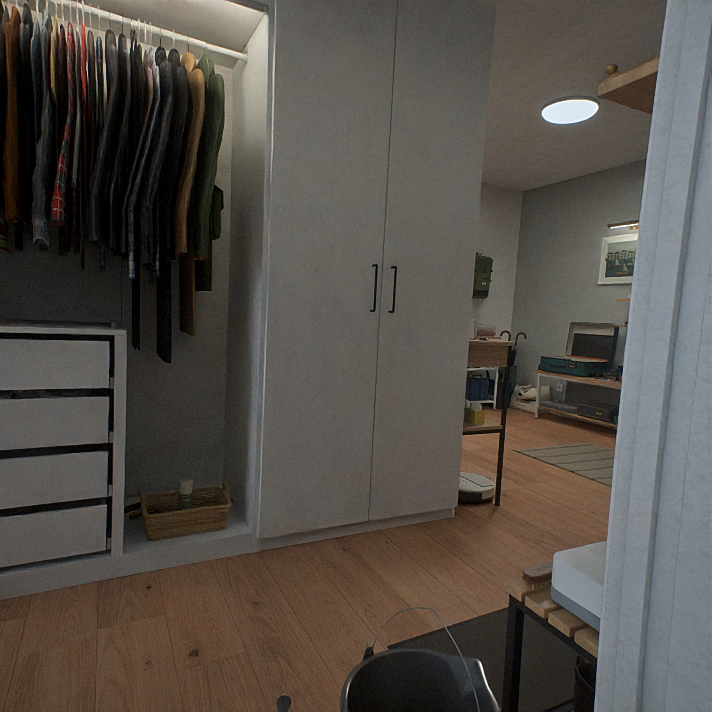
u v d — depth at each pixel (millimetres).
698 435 516
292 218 1953
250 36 2069
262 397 1995
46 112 1575
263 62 1921
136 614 1621
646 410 598
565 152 4548
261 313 1958
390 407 2249
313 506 2126
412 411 2305
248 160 2120
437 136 2212
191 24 2013
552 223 5561
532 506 2725
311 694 1324
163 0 1873
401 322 2228
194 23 2005
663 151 596
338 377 2115
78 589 1747
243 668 1404
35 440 1668
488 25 2270
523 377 5918
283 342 1989
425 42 2137
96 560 1787
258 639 1525
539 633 1618
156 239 1924
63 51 1694
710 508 508
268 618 1627
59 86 1840
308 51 1916
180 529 1972
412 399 2298
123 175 1899
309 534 2159
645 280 612
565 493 2964
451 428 2419
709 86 555
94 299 2200
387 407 2242
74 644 1477
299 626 1595
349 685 1012
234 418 2329
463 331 2391
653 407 590
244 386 2171
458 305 2361
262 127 1936
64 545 1740
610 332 4907
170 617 1612
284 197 1930
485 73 2291
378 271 2149
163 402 2371
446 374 2372
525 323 5895
